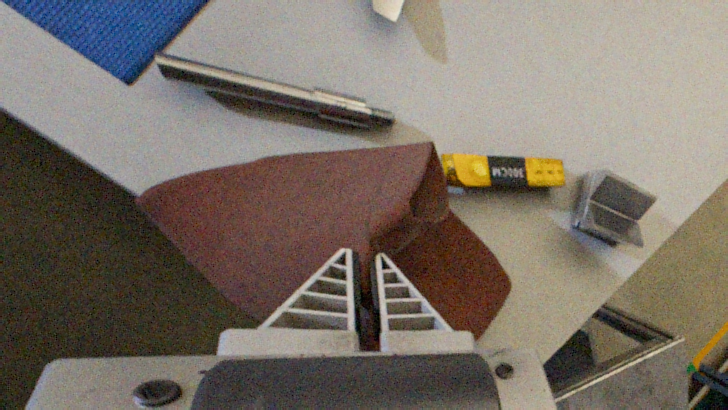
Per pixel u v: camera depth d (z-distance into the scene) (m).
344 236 0.148
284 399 0.064
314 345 0.100
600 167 0.326
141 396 0.067
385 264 0.142
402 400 0.074
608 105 0.310
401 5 0.207
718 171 0.409
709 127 0.379
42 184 0.563
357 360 0.078
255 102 0.198
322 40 0.204
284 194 0.190
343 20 0.205
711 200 1.385
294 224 0.171
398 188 0.160
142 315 0.670
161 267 0.662
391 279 0.141
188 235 0.196
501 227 0.296
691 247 1.416
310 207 0.173
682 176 0.383
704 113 0.369
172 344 0.706
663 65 0.325
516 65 0.261
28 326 0.603
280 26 0.193
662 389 0.733
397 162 0.192
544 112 0.283
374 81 0.222
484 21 0.242
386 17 0.204
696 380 1.767
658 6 0.303
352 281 0.126
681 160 0.374
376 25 0.214
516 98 0.269
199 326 0.718
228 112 0.194
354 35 0.210
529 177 0.274
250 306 0.203
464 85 0.248
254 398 0.062
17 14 0.152
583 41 0.280
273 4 0.189
